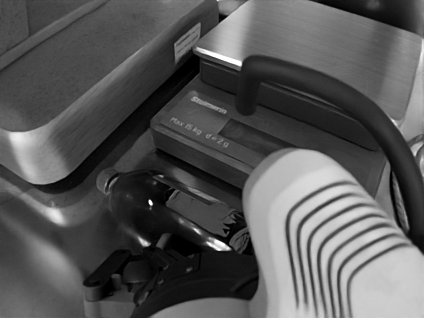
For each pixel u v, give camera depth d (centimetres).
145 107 46.7
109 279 16.6
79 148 35.9
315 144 36.2
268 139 36.6
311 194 7.4
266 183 7.5
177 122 38.2
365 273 7.3
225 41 39.5
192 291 9.9
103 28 44.1
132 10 47.4
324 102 34.1
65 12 44.0
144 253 20.9
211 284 10.2
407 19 49.5
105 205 36.4
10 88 35.8
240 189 38.0
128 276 20.5
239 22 42.6
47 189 37.6
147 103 47.2
